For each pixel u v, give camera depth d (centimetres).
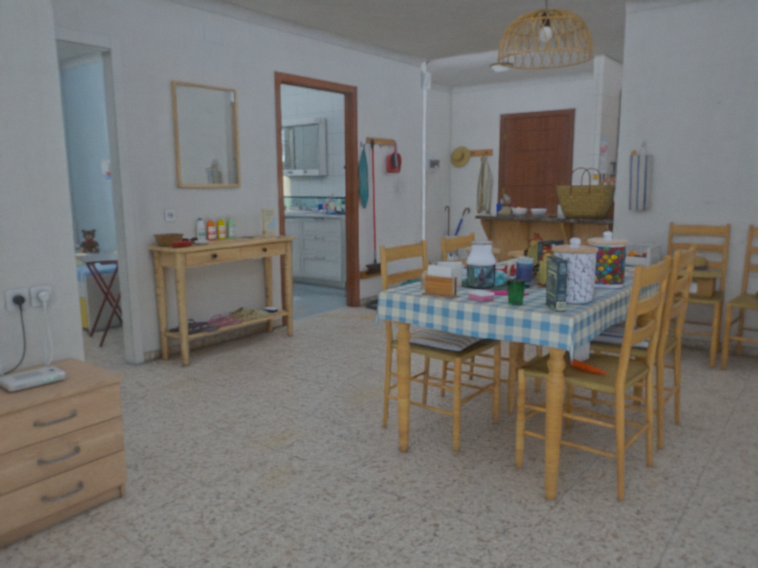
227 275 464.0
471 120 821.5
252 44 461.3
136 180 396.7
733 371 388.3
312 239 706.7
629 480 248.2
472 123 821.2
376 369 396.6
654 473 254.1
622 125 450.9
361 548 203.3
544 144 764.1
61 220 244.5
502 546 204.0
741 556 197.8
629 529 213.5
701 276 393.0
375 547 203.8
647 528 214.0
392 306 258.5
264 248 447.9
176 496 237.7
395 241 635.9
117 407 230.3
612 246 261.3
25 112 229.9
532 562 195.4
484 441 286.1
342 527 215.7
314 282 722.7
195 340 445.8
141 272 406.1
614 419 267.7
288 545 205.2
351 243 583.2
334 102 719.4
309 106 744.5
